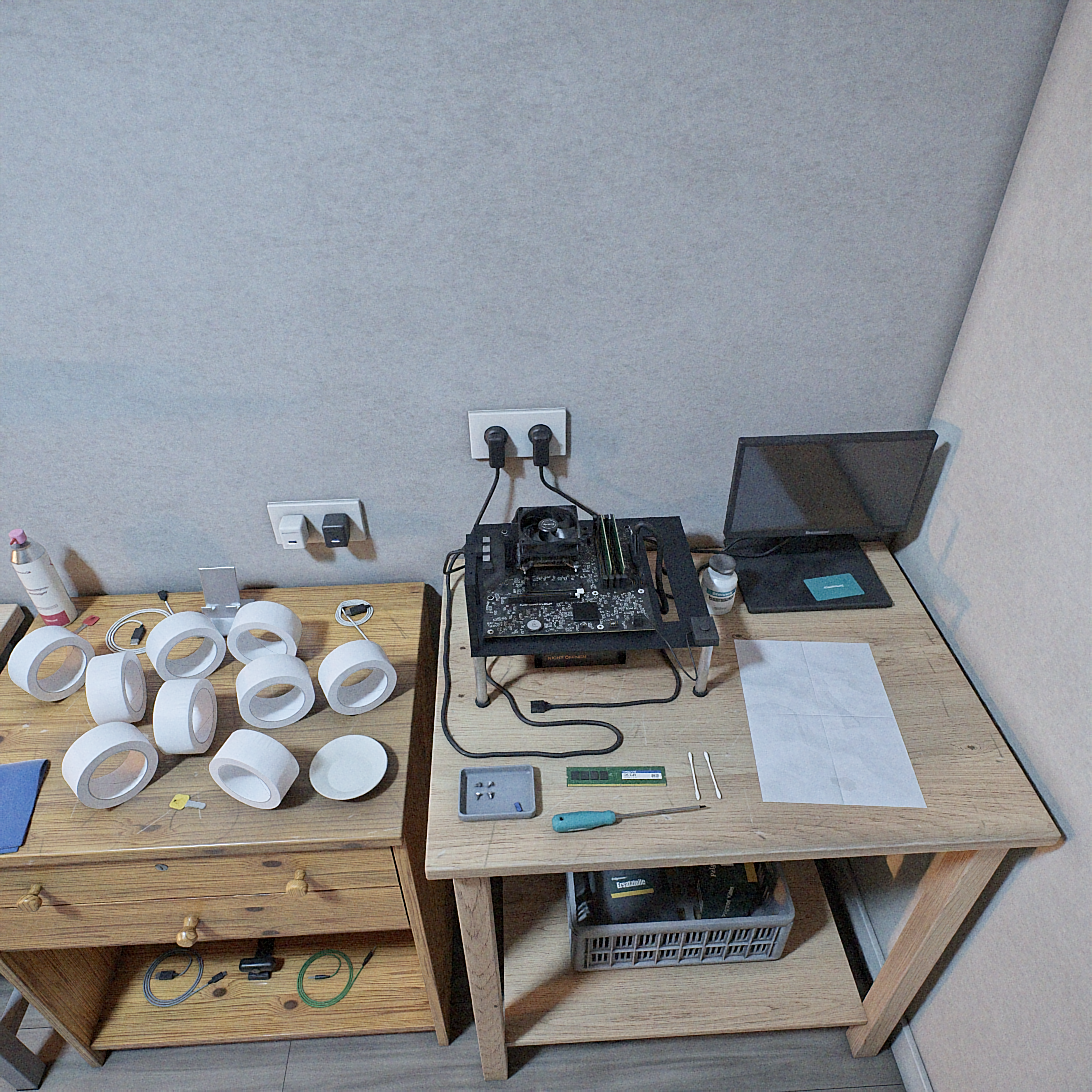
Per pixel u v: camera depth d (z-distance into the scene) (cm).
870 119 104.9
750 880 151.7
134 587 147.8
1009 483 113.5
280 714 123.2
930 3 97.2
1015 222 109.7
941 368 128.1
